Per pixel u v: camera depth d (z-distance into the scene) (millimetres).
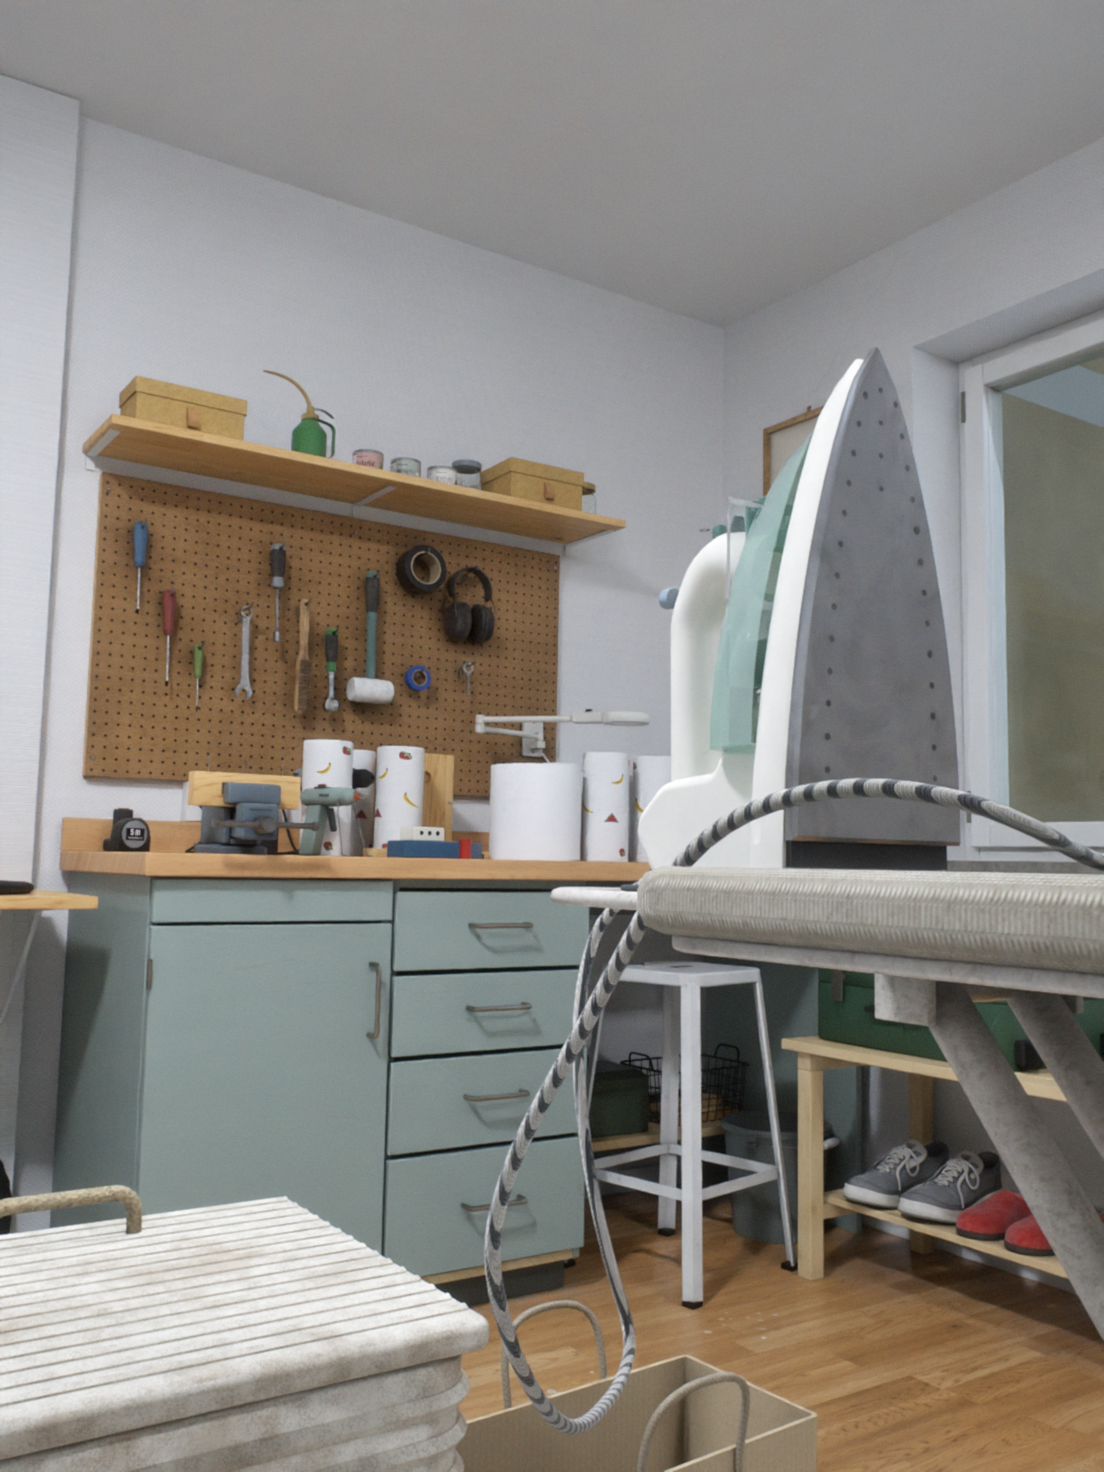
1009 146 2849
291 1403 746
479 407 3331
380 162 2966
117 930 2313
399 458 3018
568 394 3498
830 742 587
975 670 3174
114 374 2800
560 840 2670
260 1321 801
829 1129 3015
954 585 3245
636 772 2877
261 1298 847
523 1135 529
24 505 2615
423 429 3231
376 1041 2366
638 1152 2934
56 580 2698
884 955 367
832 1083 3153
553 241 3327
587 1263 2785
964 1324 2457
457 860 2469
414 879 2458
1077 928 306
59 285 2688
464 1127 2457
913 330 3221
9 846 2550
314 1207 2275
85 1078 2420
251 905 2251
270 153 2937
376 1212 2341
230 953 2223
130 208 2848
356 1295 858
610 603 3526
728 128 2801
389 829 2719
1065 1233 466
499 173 3003
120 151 2845
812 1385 2153
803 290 3568
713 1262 2810
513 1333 549
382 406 3169
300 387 2843
